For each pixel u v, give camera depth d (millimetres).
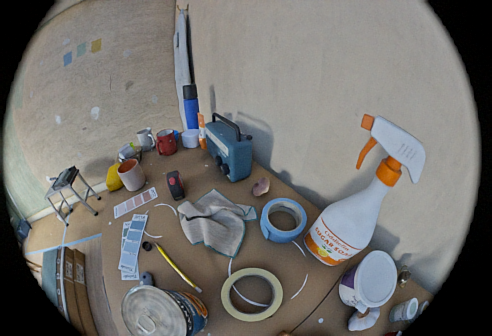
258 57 336
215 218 280
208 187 378
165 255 196
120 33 618
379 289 57
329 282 143
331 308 94
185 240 238
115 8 379
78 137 762
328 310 93
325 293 126
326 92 227
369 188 116
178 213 296
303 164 342
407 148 64
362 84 157
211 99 688
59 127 521
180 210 282
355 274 107
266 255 216
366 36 104
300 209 269
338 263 156
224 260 208
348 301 84
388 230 150
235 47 393
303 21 183
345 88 189
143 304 59
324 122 256
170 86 1286
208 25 467
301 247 222
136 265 161
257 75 369
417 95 71
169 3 714
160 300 71
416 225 84
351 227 130
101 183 1117
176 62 769
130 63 880
